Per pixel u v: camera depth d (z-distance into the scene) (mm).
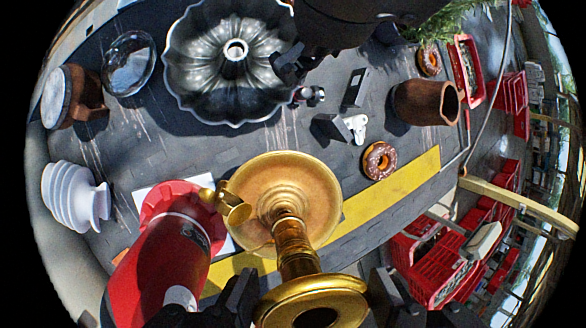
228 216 153
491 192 1594
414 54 572
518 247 5456
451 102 465
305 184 221
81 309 151
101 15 241
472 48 1359
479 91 1522
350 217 593
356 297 90
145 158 386
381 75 544
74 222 221
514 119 2619
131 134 364
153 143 388
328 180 220
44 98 118
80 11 177
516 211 4102
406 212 716
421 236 1252
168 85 298
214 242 434
